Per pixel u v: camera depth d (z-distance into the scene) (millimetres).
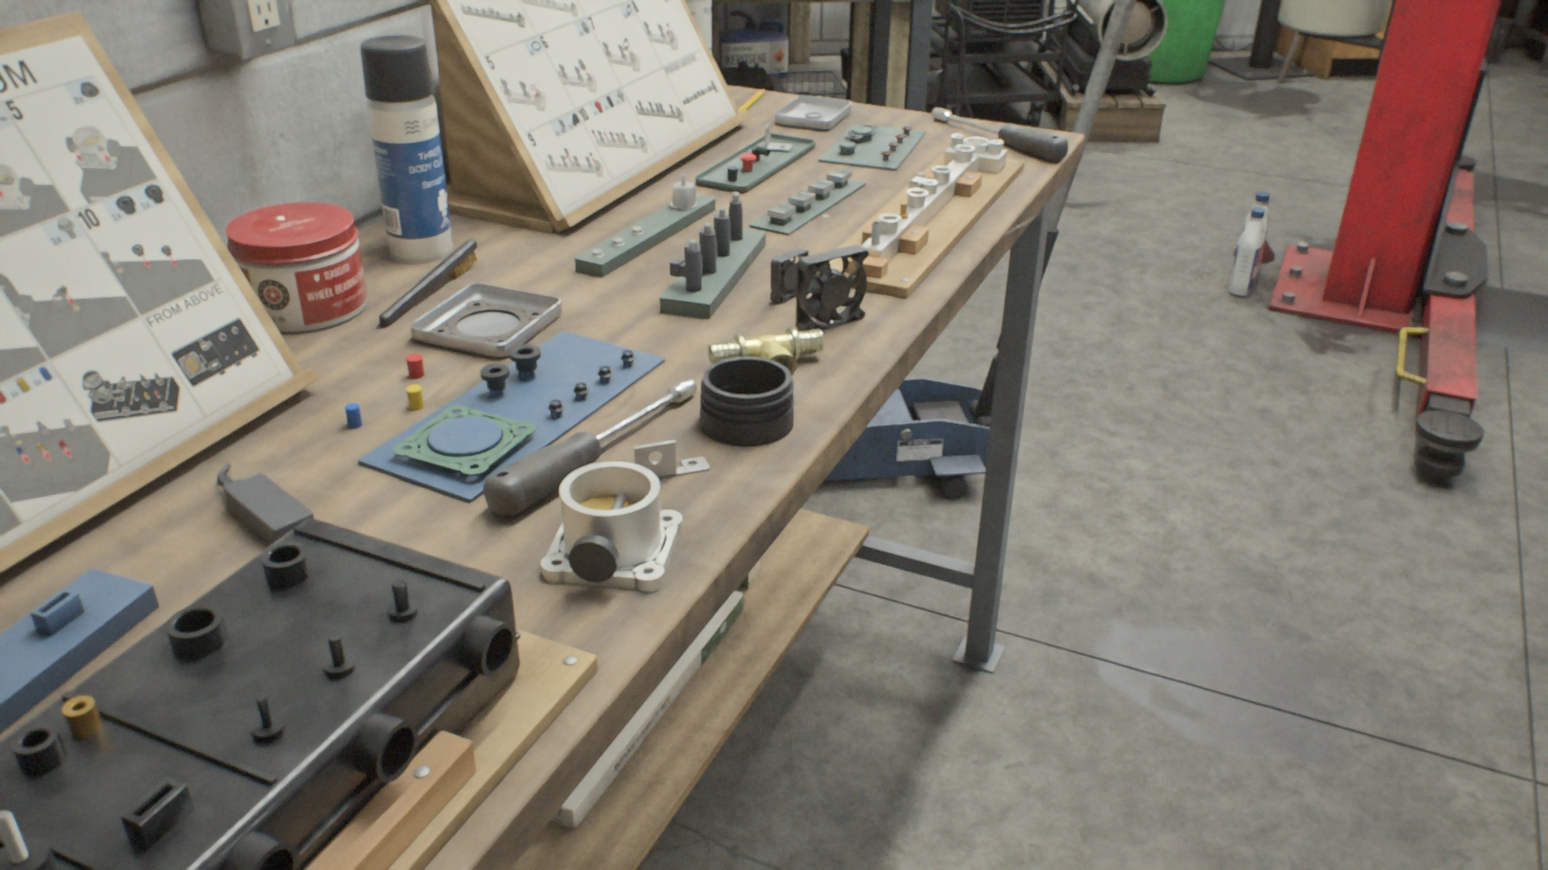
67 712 604
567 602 835
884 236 1297
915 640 2178
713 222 1321
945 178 1431
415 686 657
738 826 1821
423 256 1310
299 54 1287
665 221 1380
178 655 660
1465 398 2684
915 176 1557
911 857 1776
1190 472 2649
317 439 1010
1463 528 2482
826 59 5493
